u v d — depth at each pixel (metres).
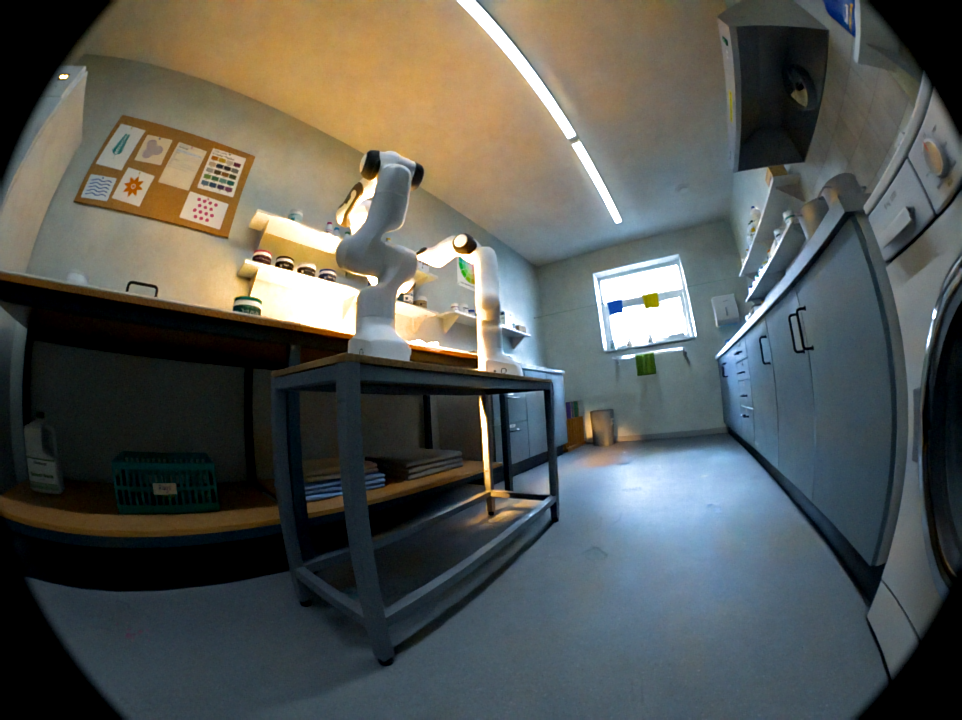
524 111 1.851
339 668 0.396
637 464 2.295
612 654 0.438
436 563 0.978
